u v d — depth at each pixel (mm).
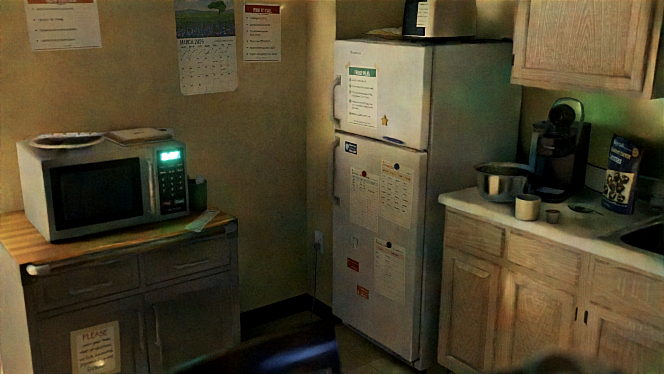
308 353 1516
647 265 2151
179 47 3013
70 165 2267
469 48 2856
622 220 2538
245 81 3257
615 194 2630
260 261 3556
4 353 2692
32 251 2259
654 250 2535
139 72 2930
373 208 3126
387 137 2964
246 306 3567
